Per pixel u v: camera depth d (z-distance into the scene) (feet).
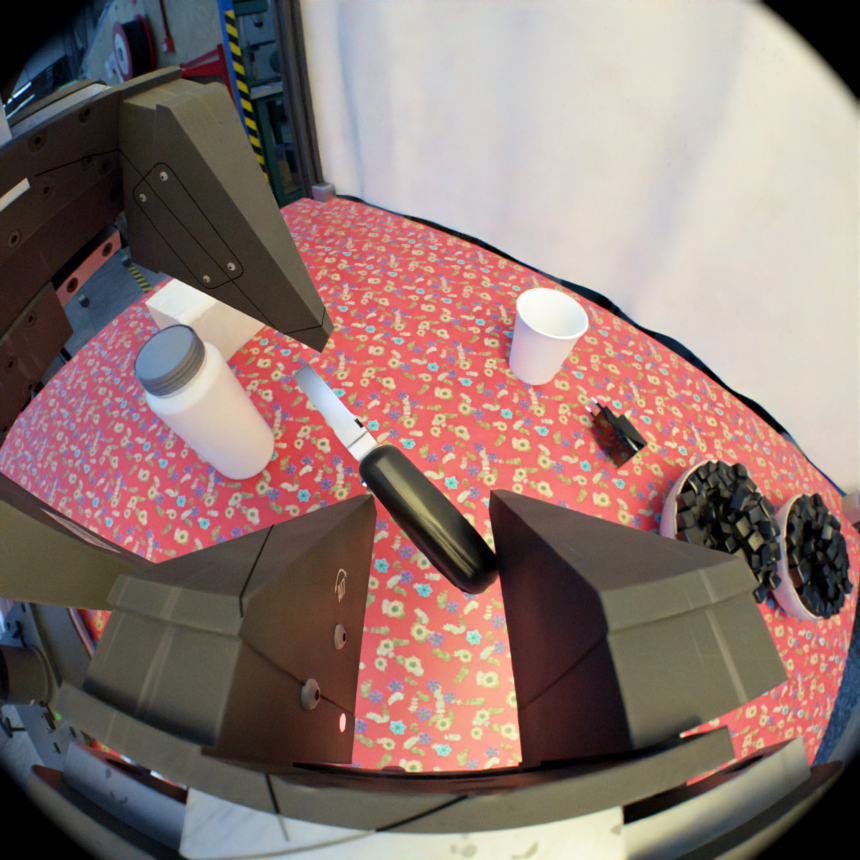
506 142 1.303
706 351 1.392
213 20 2.225
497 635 0.882
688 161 0.864
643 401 1.300
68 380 1.355
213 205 0.247
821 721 0.500
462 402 1.280
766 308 1.007
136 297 5.344
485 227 1.783
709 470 0.913
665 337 2.741
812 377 0.999
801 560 0.706
